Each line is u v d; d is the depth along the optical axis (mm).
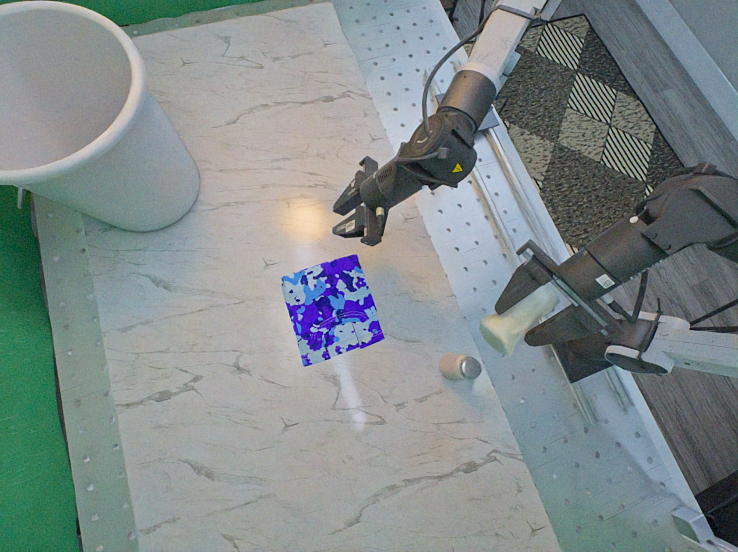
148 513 543
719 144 1865
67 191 455
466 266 702
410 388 628
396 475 588
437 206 732
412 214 720
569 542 586
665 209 287
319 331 633
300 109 763
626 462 629
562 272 363
